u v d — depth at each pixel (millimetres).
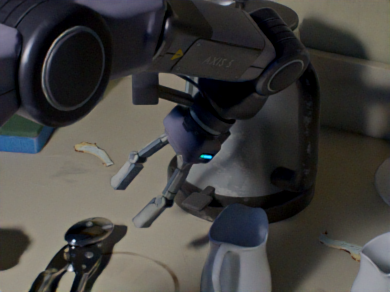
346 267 980
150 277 964
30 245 1015
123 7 628
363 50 1215
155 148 901
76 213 1072
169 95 823
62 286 950
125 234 1034
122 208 1081
